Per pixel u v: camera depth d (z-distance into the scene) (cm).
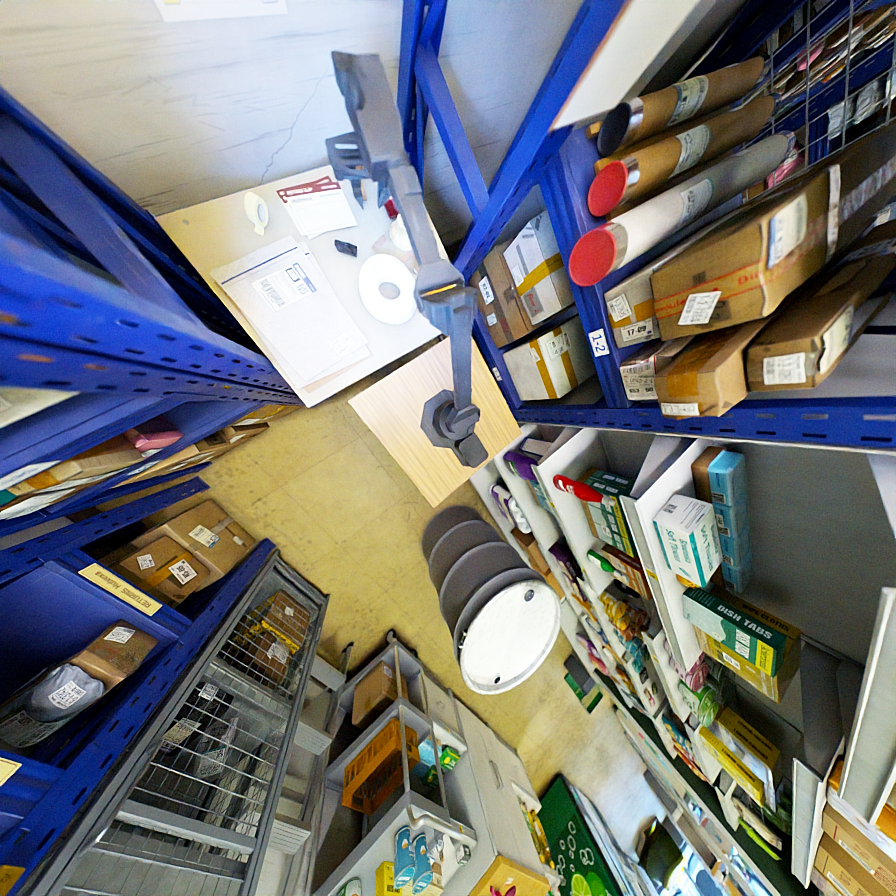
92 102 35.3
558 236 52.3
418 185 32.8
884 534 46.2
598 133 45.8
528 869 140.9
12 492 42.6
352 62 27.2
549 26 61.2
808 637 70.9
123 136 39.7
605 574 109.5
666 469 55.6
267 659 102.0
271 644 107.3
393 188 32.1
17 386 23.7
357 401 60.3
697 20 50.3
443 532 150.8
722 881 323.0
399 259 62.7
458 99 65.2
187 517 104.0
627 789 385.0
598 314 55.0
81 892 46.7
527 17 56.6
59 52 30.9
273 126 49.1
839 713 60.6
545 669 252.4
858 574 53.0
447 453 72.3
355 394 140.6
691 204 45.7
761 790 96.6
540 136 34.2
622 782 373.3
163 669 67.6
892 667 30.2
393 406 64.0
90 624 66.7
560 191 47.3
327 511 144.2
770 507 59.6
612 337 56.4
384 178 33.1
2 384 22.6
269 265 51.4
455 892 123.8
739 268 33.1
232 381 50.7
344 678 138.7
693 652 77.1
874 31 82.8
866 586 53.0
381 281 59.6
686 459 57.1
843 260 45.0
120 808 48.0
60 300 31.9
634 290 47.3
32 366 22.7
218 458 120.3
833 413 34.8
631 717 219.6
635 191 44.8
